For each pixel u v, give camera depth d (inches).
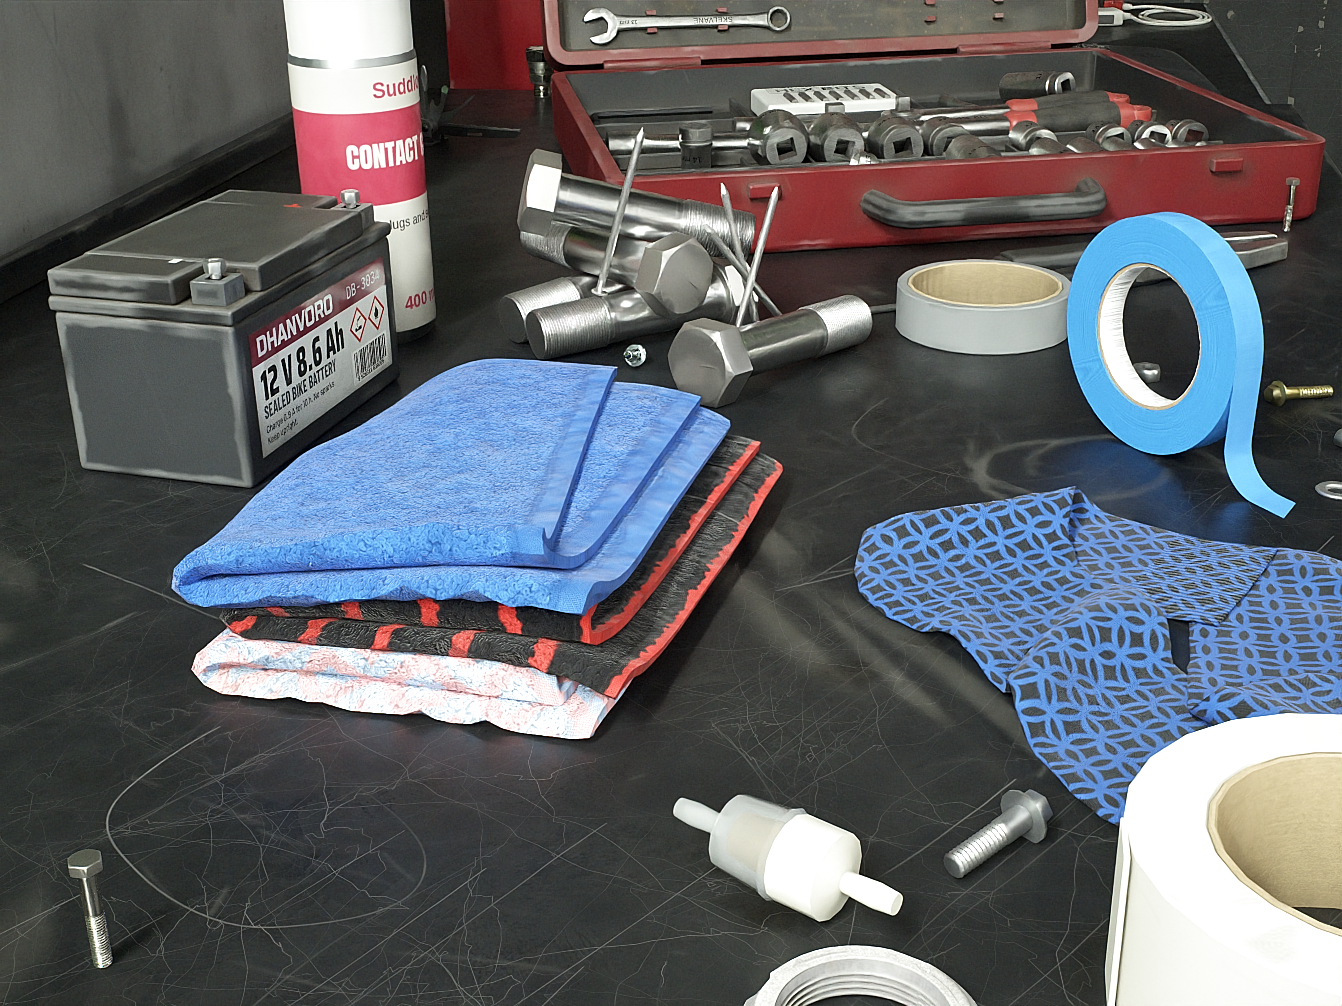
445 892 18.74
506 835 19.70
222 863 19.30
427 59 72.50
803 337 33.57
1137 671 22.65
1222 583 24.89
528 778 20.78
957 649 23.57
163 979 17.50
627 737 21.60
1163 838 16.25
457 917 18.34
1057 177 42.28
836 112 47.44
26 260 39.91
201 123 52.58
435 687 22.06
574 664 21.45
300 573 22.17
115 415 29.24
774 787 20.52
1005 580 25.21
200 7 52.08
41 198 44.14
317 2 33.03
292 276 29.56
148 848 19.59
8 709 22.50
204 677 22.64
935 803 20.16
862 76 55.64
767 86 55.27
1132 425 30.07
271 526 23.05
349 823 19.97
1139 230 28.92
